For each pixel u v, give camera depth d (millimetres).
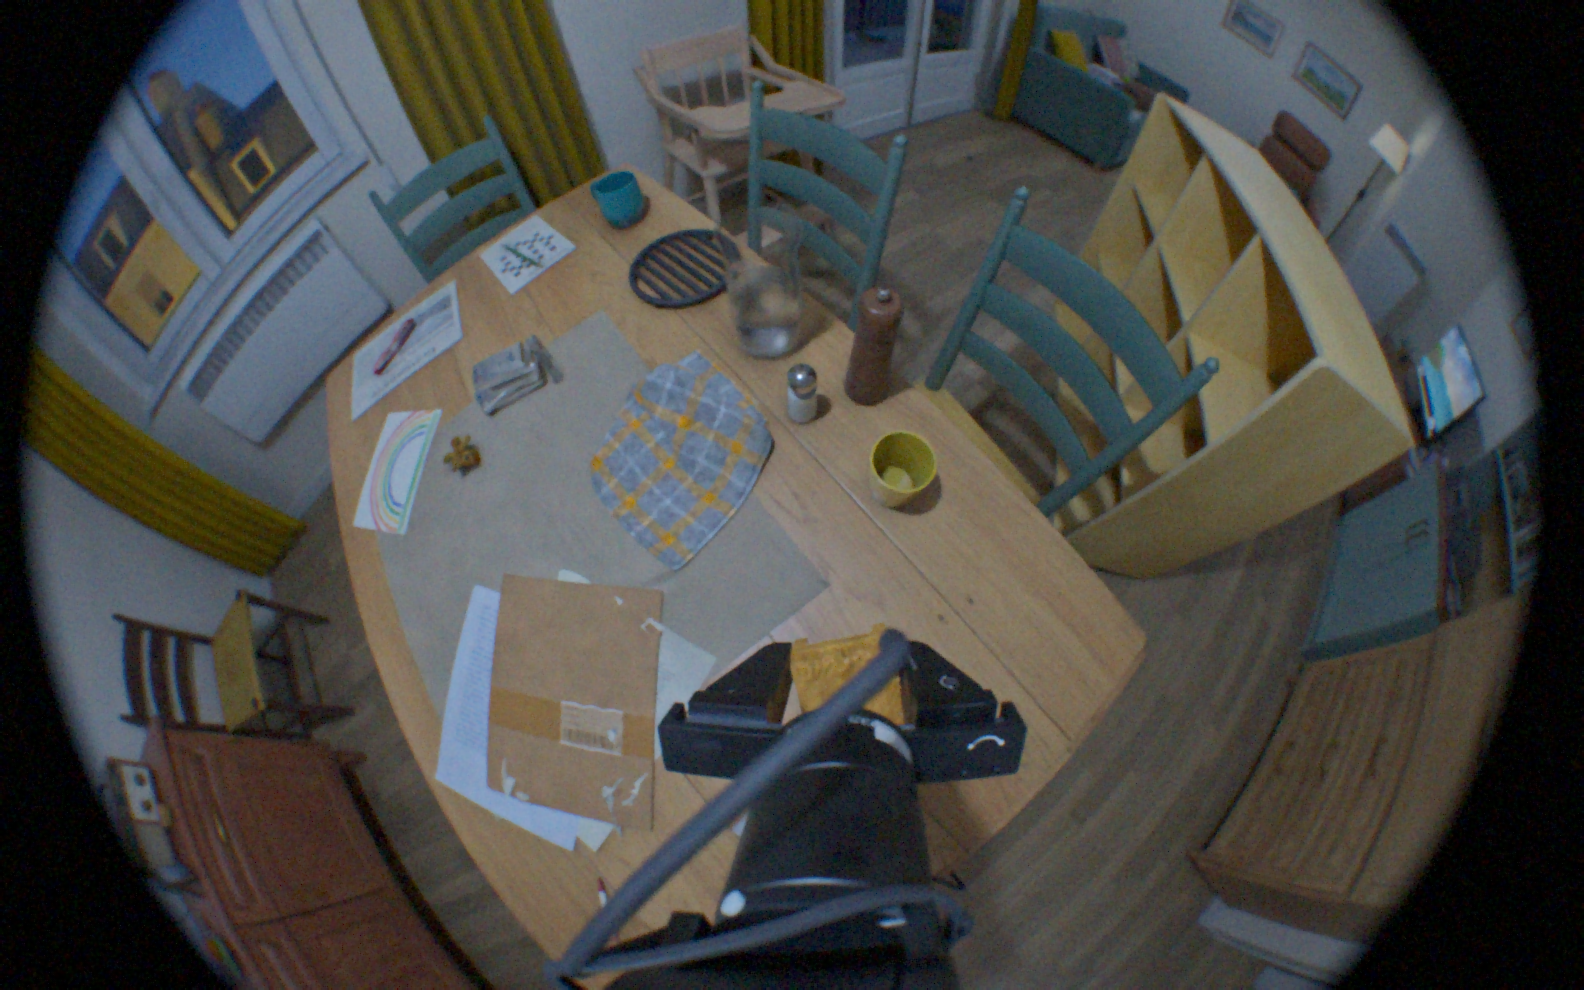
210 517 824
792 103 974
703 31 1193
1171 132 744
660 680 458
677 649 472
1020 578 487
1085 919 724
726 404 541
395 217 811
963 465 547
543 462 571
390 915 527
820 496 539
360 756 947
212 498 799
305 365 1005
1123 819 861
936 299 1629
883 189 668
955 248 1752
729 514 529
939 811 387
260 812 395
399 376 652
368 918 452
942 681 196
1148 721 982
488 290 726
